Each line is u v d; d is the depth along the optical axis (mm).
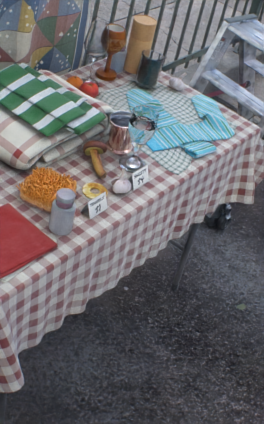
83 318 2576
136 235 2013
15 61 2279
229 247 3045
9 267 1663
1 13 2138
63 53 2479
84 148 2047
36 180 1883
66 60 2522
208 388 2444
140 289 2748
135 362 2469
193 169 2133
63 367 2388
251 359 2585
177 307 2714
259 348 2635
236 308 2773
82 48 2558
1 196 1862
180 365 2499
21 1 2142
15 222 1786
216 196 2369
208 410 2370
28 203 1856
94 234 1825
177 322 2655
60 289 1800
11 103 2012
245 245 3077
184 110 2383
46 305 1775
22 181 1927
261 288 2890
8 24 2187
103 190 1960
